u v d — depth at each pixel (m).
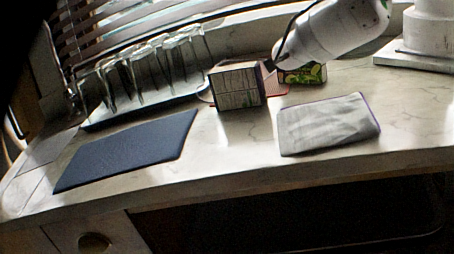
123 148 0.458
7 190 0.422
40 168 0.464
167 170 0.409
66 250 0.471
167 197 0.402
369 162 0.419
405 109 0.487
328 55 0.411
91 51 0.626
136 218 0.474
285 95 0.538
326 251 0.662
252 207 0.889
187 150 0.440
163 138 0.464
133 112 0.544
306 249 0.626
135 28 0.645
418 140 0.429
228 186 0.409
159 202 0.406
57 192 0.395
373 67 0.607
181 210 0.653
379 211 0.866
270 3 0.681
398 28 0.745
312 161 0.406
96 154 0.457
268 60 0.436
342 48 0.400
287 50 0.398
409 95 0.519
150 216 0.520
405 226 0.828
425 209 0.744
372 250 0.662
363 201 0.893
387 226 0.830
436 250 0.819
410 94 0.521
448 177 0.871
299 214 0.866
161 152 0.434
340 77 0.578
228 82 0.478
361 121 0.441
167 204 0.452
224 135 0.461
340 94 0.529
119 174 0.413
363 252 0.659
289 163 0.404
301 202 0.897
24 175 0.455
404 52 0.610
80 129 0.517
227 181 0.404
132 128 0.504
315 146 0.414
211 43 0.685
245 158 0.416
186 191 0.402
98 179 0.407
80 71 0.694
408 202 0.880
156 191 0.392
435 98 0.511
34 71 0.596
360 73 0.588
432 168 0.485
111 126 0.538
